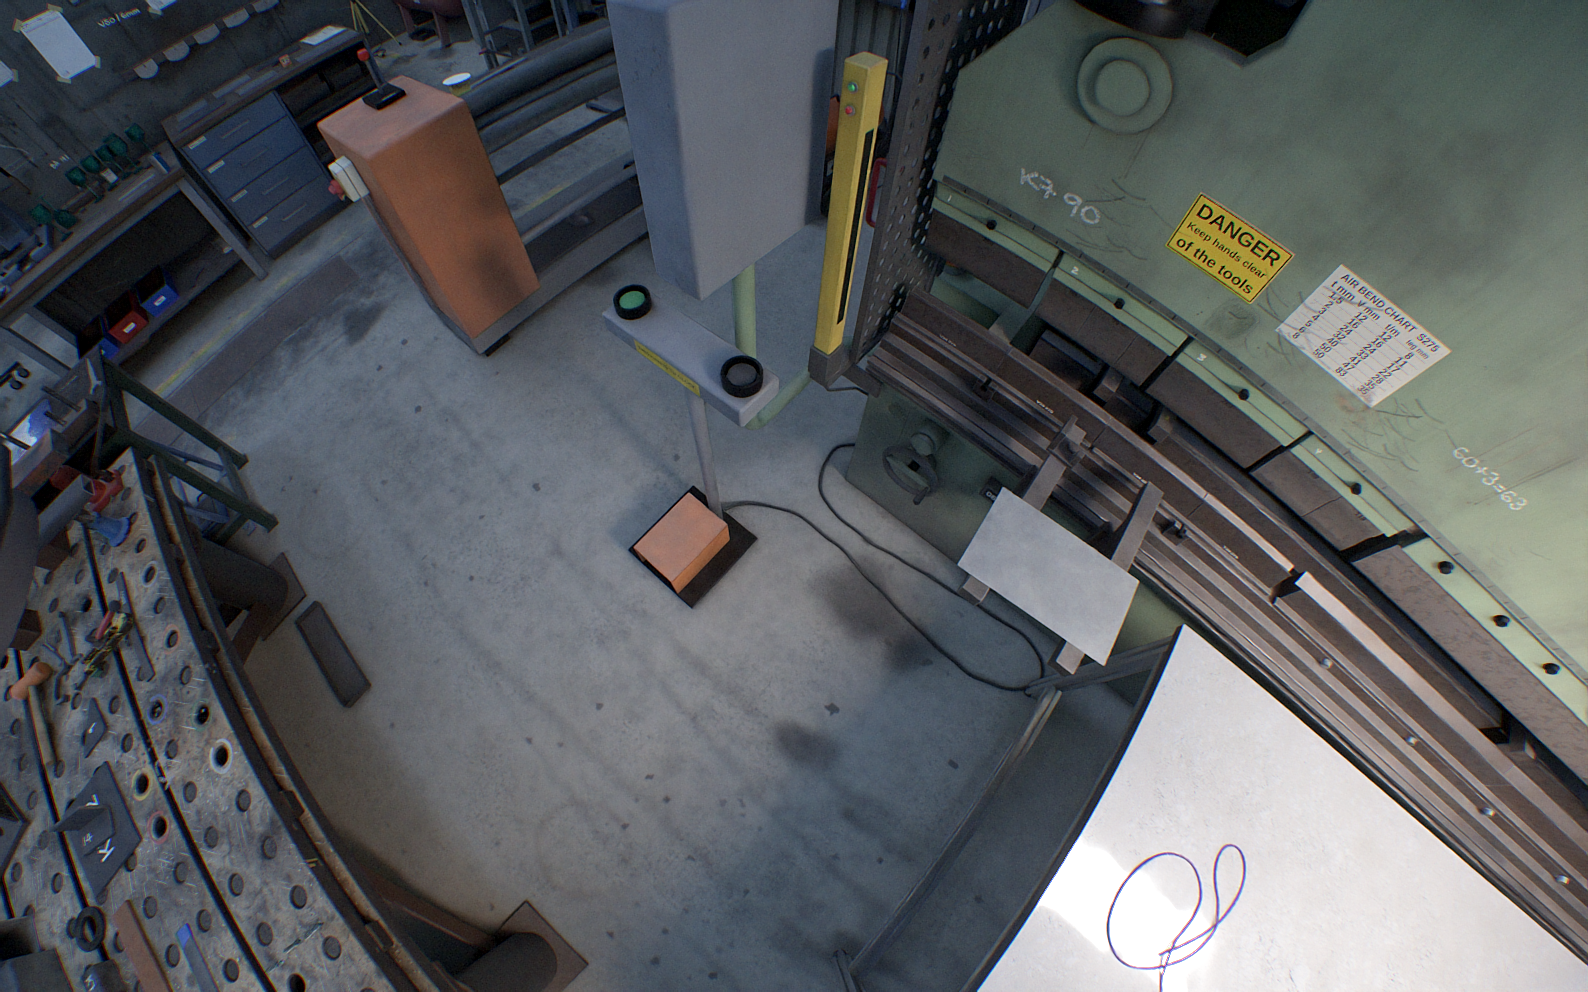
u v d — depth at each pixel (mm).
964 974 1366
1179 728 923
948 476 1596
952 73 809
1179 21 469
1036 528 1004
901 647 1818
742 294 1150
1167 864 813
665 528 1814
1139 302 850
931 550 1964
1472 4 280
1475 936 670
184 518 1370
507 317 2253
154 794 824
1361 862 772
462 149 1531
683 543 1793
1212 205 632
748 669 1785
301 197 2610
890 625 1850
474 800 1572
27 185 1648
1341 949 703
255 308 2554
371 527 1972
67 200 1839
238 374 2332
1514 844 761
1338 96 423
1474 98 325
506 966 1143
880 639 1830
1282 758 882
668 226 853
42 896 691
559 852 1519
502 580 1895
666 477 2075
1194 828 838
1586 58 240
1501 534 546
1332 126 449
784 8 620
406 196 1485
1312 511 843
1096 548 1168
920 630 1831
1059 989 731
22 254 1601
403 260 1880
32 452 922
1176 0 462
